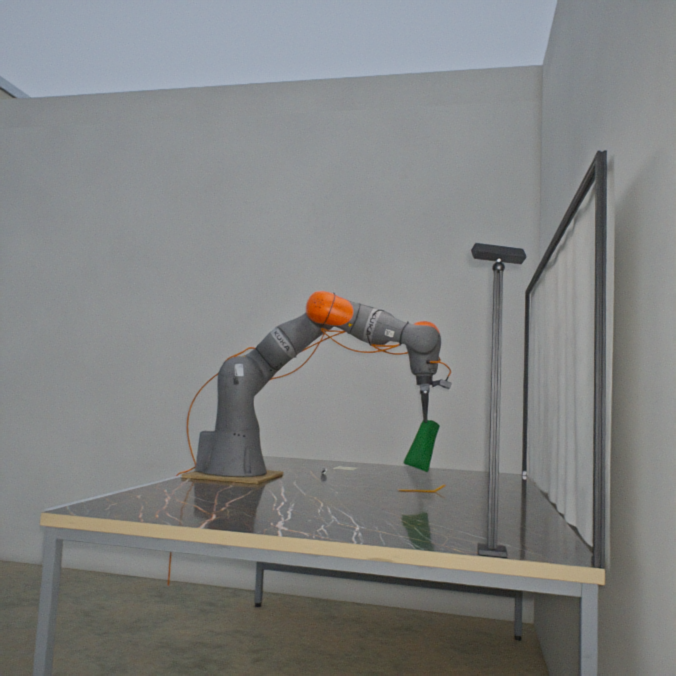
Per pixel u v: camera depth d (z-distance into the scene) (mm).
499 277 1350
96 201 3706
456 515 1716
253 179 3507
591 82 1877
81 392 3593
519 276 3143
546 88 3025
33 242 3768
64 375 3628
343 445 3240
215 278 3492
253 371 2271
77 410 3586
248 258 3463
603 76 1706
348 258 3341
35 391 3657
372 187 3355
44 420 3624
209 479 2170
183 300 3519
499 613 2995
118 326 3588
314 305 2229
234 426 2239
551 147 2774
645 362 1233
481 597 3019
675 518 1035
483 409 3111
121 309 3595
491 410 1320
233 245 3490
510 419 3079
